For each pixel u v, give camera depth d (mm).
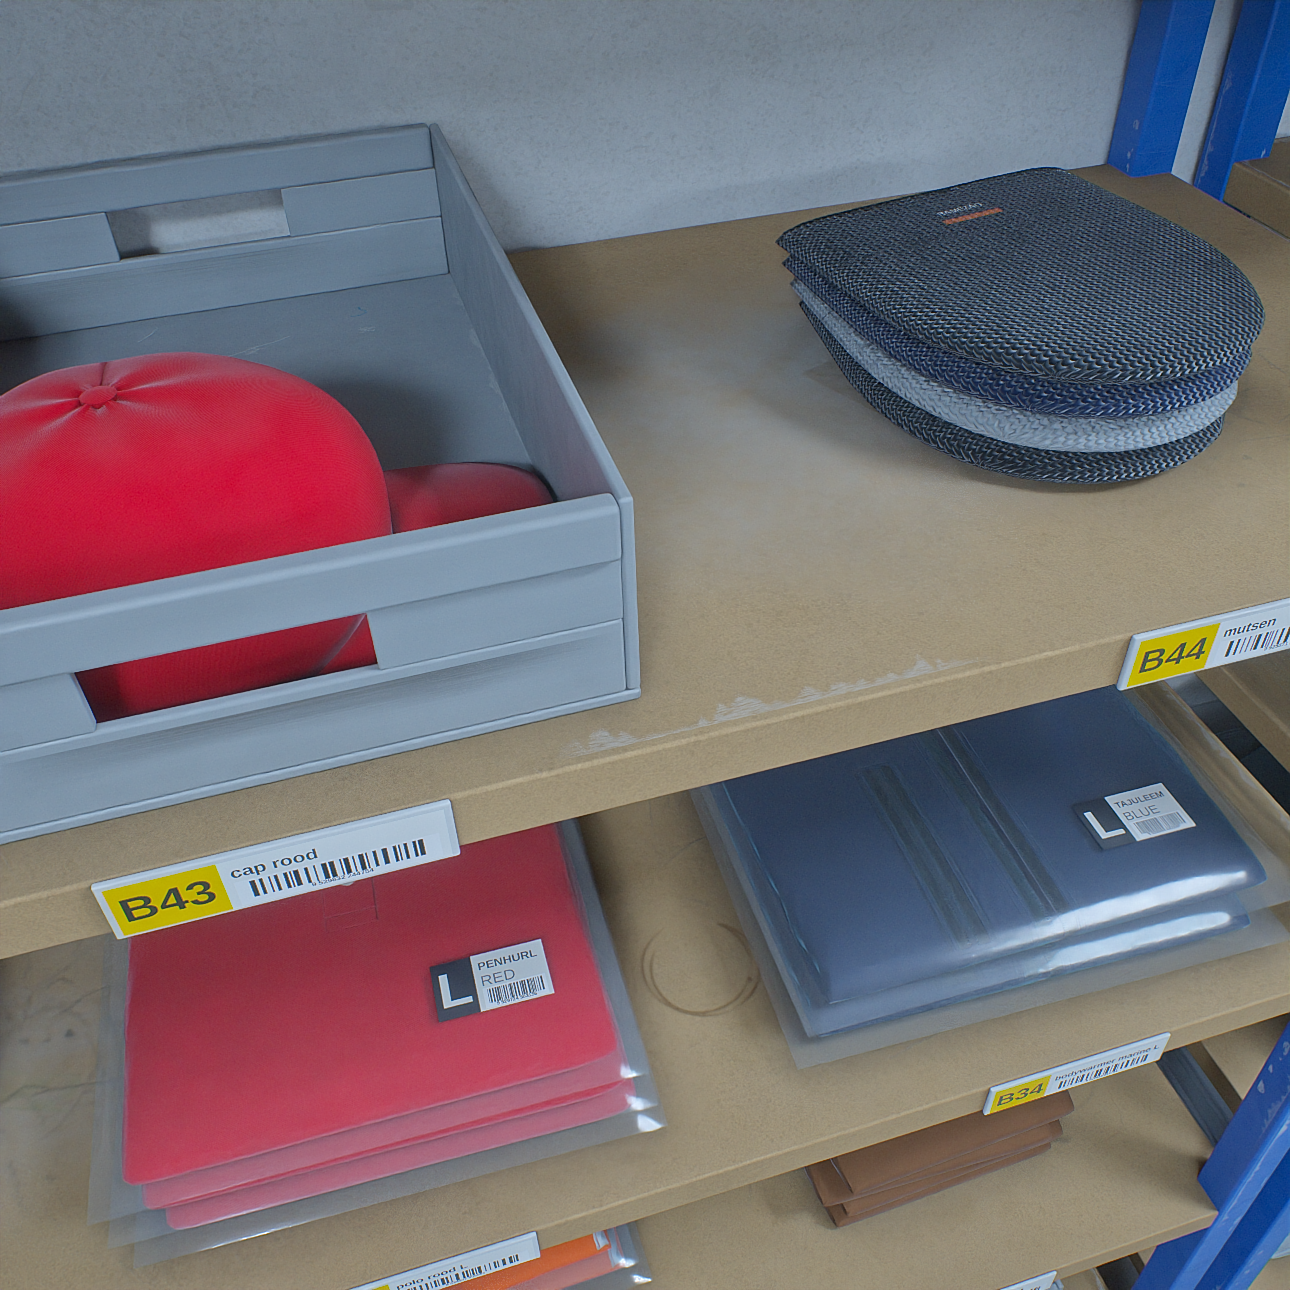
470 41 762
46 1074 798
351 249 766
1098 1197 1094
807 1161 763
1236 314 589
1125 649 527
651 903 886
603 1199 726
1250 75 883
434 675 460
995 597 543
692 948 857
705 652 521
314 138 723
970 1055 790
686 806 955
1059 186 709
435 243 780
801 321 746
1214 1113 1466
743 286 784
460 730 483
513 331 586
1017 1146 1069
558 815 488
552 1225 717
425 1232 715
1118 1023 804
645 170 847
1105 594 543
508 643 461
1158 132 883
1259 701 1024
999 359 574
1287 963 834
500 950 760
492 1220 719
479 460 628
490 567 431
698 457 635
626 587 460
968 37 855
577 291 785
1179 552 564
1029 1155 1111
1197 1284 1304
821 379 692
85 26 698
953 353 590
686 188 864
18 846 451
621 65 798
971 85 878
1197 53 853
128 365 484
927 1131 1050
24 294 727
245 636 419
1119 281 614
